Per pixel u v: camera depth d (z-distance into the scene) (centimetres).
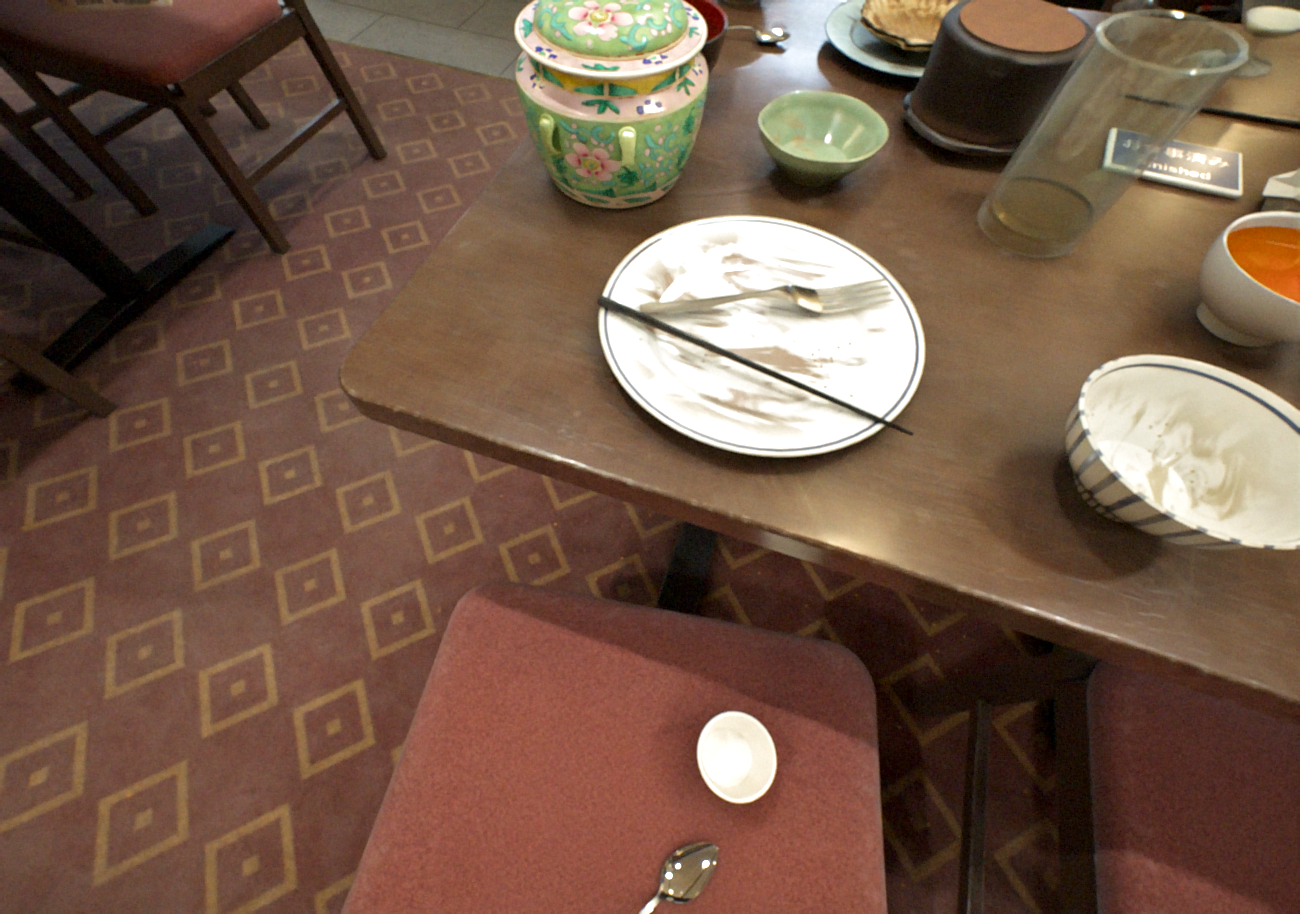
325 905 79.4
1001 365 40.2
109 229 151.0
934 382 39.3
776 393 37.6
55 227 116.2
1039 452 36.4
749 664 54.7
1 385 124.1
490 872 45.9
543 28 39.2
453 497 112.0
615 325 39.4
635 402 37.9
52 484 112.1
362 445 117.9
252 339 132.5
